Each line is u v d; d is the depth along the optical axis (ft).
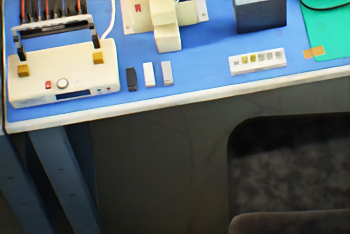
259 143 8.331
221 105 10.871
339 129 8.361
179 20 7.911
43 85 7.554
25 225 9.331
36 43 8.011
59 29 8.060
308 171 8.145
